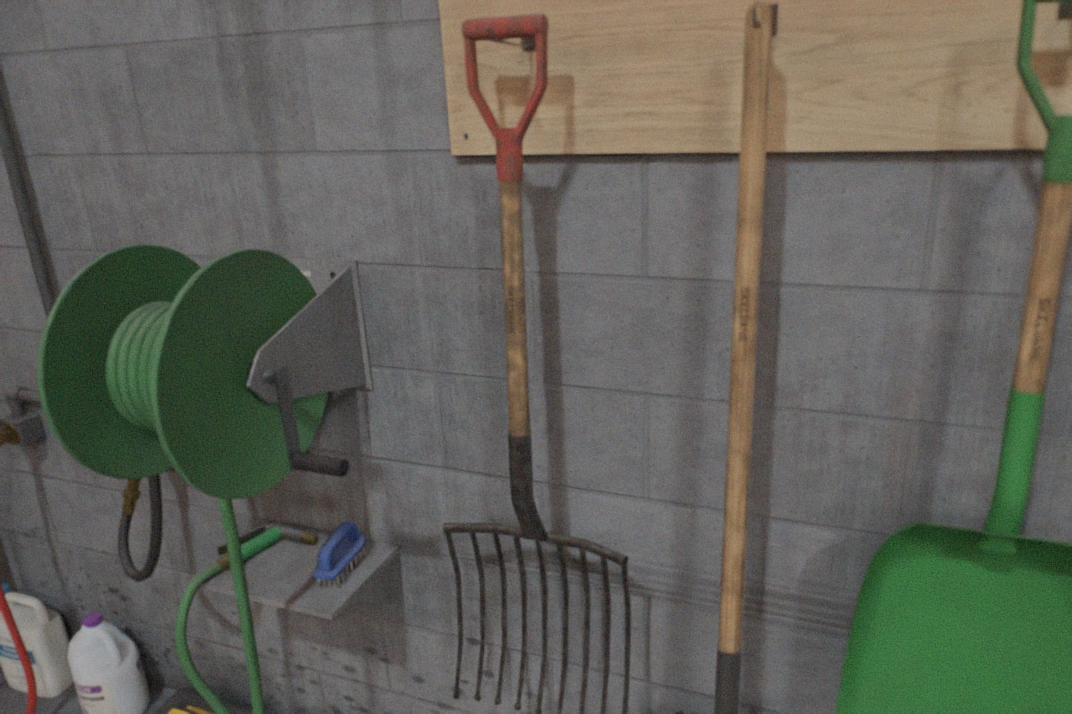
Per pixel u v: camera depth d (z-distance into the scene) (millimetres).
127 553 1711
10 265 1865
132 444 1383
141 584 2093
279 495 1787
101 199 1687
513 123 1273
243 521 1861
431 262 1438
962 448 1201
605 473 1450
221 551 1682
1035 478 1176
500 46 1239
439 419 1549
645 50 1161
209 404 1231
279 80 1429
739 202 1072
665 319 1308
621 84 1190
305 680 1972
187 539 1960
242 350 1288
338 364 1489
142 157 1607
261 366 1295
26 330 1923
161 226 1650
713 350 1295
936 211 1107
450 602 1701
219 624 2026
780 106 1119
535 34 1111
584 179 1280
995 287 1112
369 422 1618
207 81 1487
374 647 1838
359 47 1349
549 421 1457
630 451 1415
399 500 1658
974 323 1137
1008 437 1021
